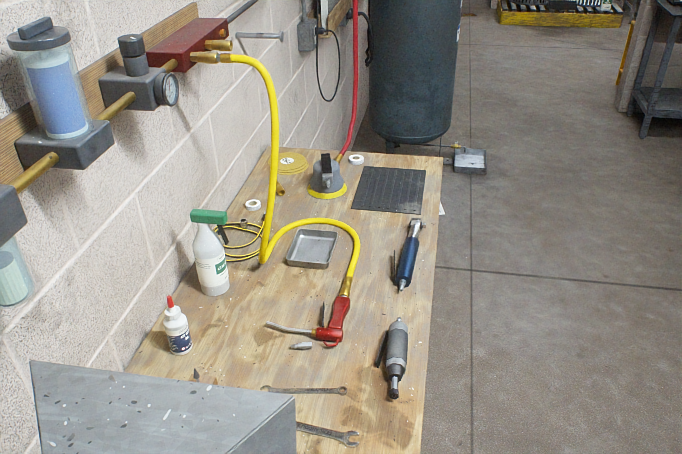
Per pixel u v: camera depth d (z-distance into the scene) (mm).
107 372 536
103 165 1043
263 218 1588
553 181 3505
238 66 1671
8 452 862
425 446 2005
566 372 2267
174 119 1303
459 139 4007
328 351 1193
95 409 511
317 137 2815
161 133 1249
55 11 881
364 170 1827
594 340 2407
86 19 958
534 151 3838
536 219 3165
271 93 1154
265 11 1869
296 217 1614
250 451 495
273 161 1208
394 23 3060
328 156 1692
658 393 2174
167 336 1165
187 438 487
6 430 854
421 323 1256
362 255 1463
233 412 502
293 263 1418
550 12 6230
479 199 3348
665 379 2229
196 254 1281
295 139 2398
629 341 2398
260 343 1215
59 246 939
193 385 522
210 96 1491
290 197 1704
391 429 1033
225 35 1299
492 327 2481
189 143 1392
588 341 2402
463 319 2525
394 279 1364
